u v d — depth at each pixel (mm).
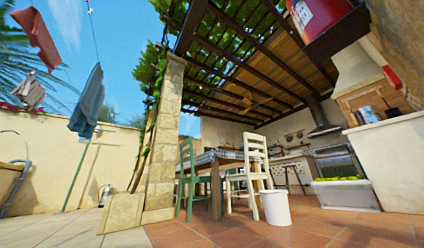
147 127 3656
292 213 1418
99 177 2931
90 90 1289
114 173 3108
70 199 2574
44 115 2663
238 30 2274
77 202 2614
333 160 3810
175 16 2139
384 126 1394
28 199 2295
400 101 1626
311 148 4901
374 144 1428
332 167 3833
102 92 1598
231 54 2863
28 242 1004
